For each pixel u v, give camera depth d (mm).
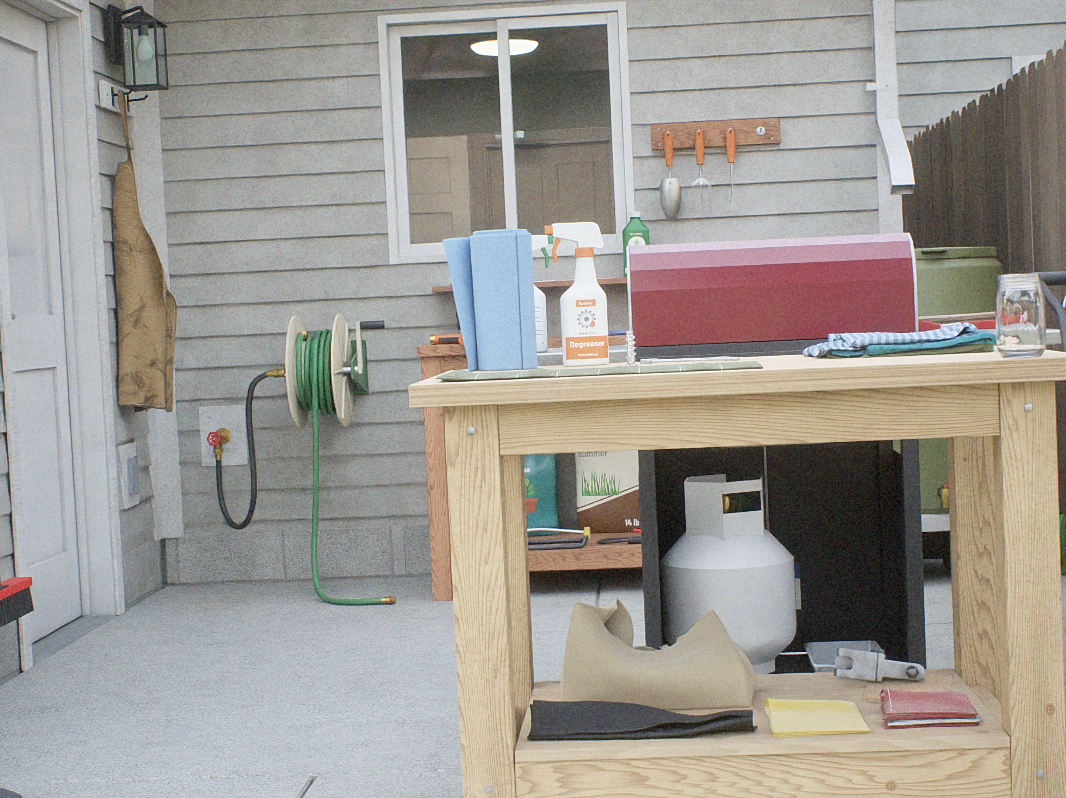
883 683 3307
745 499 4049
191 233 6458
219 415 6484
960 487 3336
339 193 6415
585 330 3362
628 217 6349
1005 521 2875
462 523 2932
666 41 6312
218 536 6516
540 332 3894
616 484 6212
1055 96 6289
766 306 3758
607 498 6217
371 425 6461
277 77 6403
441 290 6255
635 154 6335
